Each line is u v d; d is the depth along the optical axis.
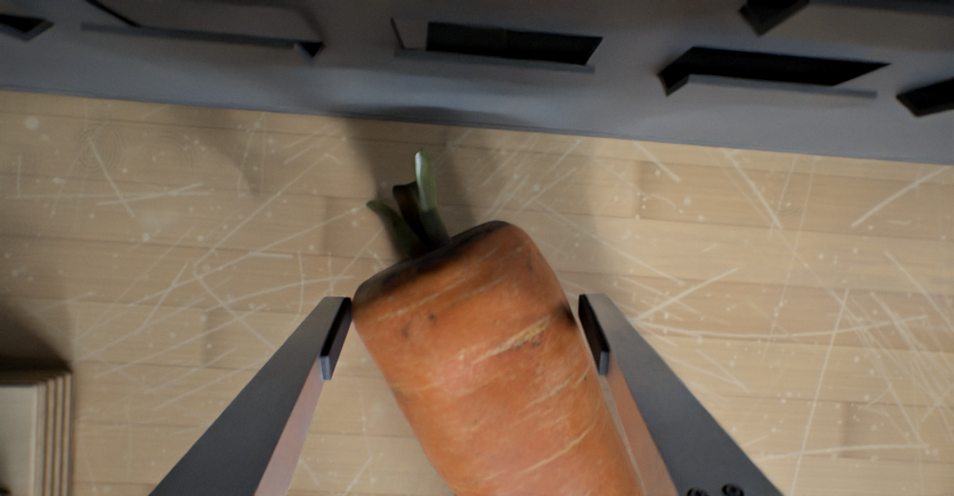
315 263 0.206
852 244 0.217
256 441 0.112
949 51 0.080
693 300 0.214
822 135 0.176
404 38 0.317
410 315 0.151
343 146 0.206
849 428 0.218
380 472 0.209
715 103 0.144
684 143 0.207
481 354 0.151
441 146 0.208
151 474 0.204
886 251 0.218
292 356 0.142
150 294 0.203
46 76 0.169
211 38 0.101
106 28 0.100
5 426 0.184
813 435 0.217
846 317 0.217
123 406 0.203
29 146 0.200
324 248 0.206
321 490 0.208
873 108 0.138
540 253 0.172
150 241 0.203
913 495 0.220
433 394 0.154
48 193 0.201
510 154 0.209
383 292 0.154
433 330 0.150
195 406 0.205
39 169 0.200
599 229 0.211
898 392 0.219
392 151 0.207
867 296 0.217
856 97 0.107
